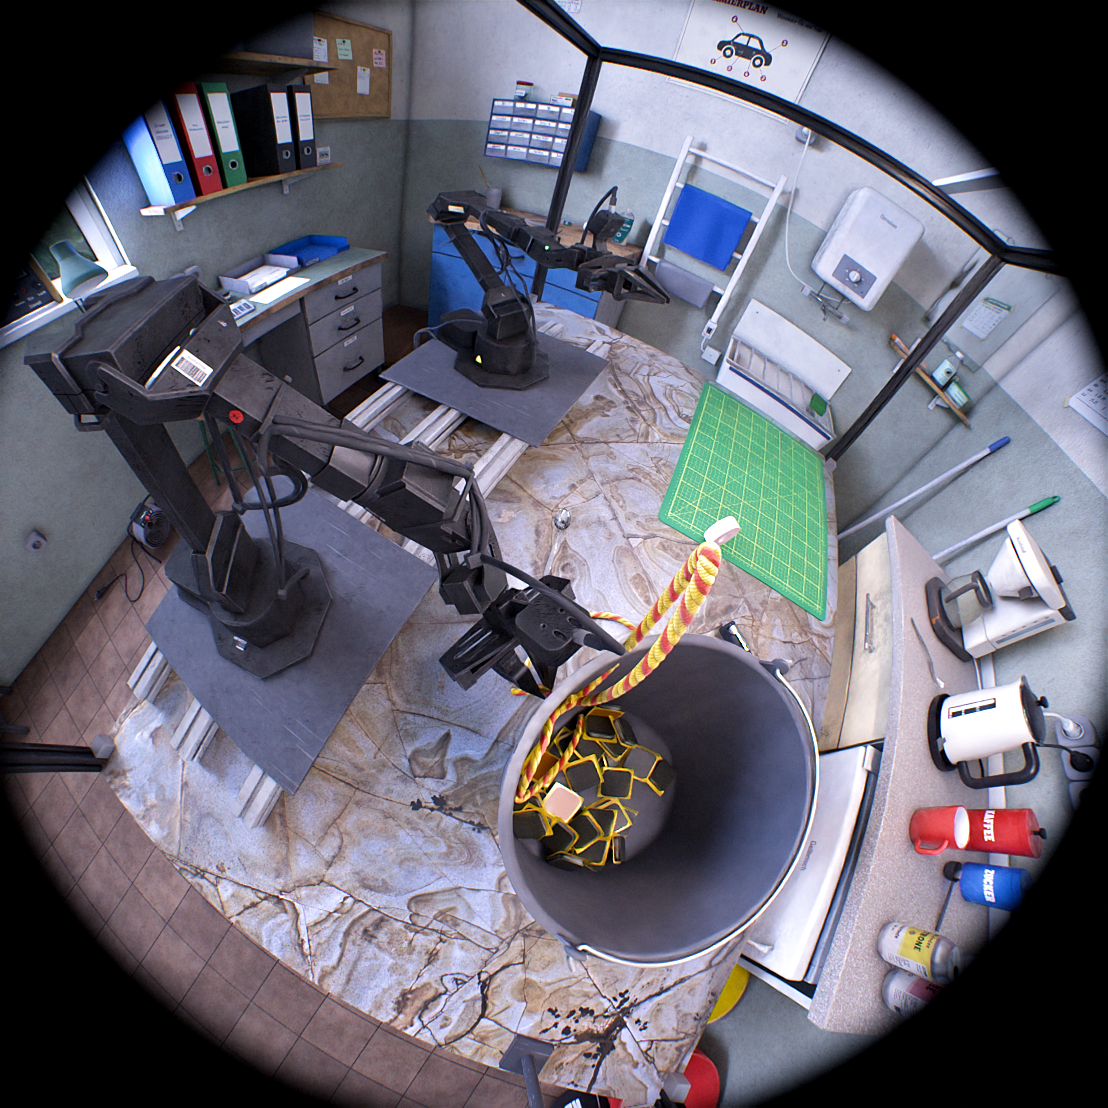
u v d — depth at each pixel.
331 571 0.509
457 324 0.771
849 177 0.652
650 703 0.469
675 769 0.485
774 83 0.530
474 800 0.443
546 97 0.866
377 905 0.331
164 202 0.506
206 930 0.545
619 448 0.799
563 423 0.804
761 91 0.338
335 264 1.124
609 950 0.177
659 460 0.807
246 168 0.705
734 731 0.378
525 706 0.521
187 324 0.140
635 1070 0.223
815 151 0.648
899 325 0.942
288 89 0.506
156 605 1.053
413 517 0.289
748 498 0.810
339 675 0.445
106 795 0.631
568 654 0.299
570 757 0.469
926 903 0.287
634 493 0.745
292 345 1.303
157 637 0.383
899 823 0.370
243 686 0.400
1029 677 0.442
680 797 0.454
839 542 1.861
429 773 0.449
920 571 0.704
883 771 0.442
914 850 0.342
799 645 0.651
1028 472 0.596
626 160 1.026
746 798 0.337
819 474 0.948
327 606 0.476
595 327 1.060
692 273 1.304
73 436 0.699
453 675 0.345
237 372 0.170
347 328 1.337
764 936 0.395
